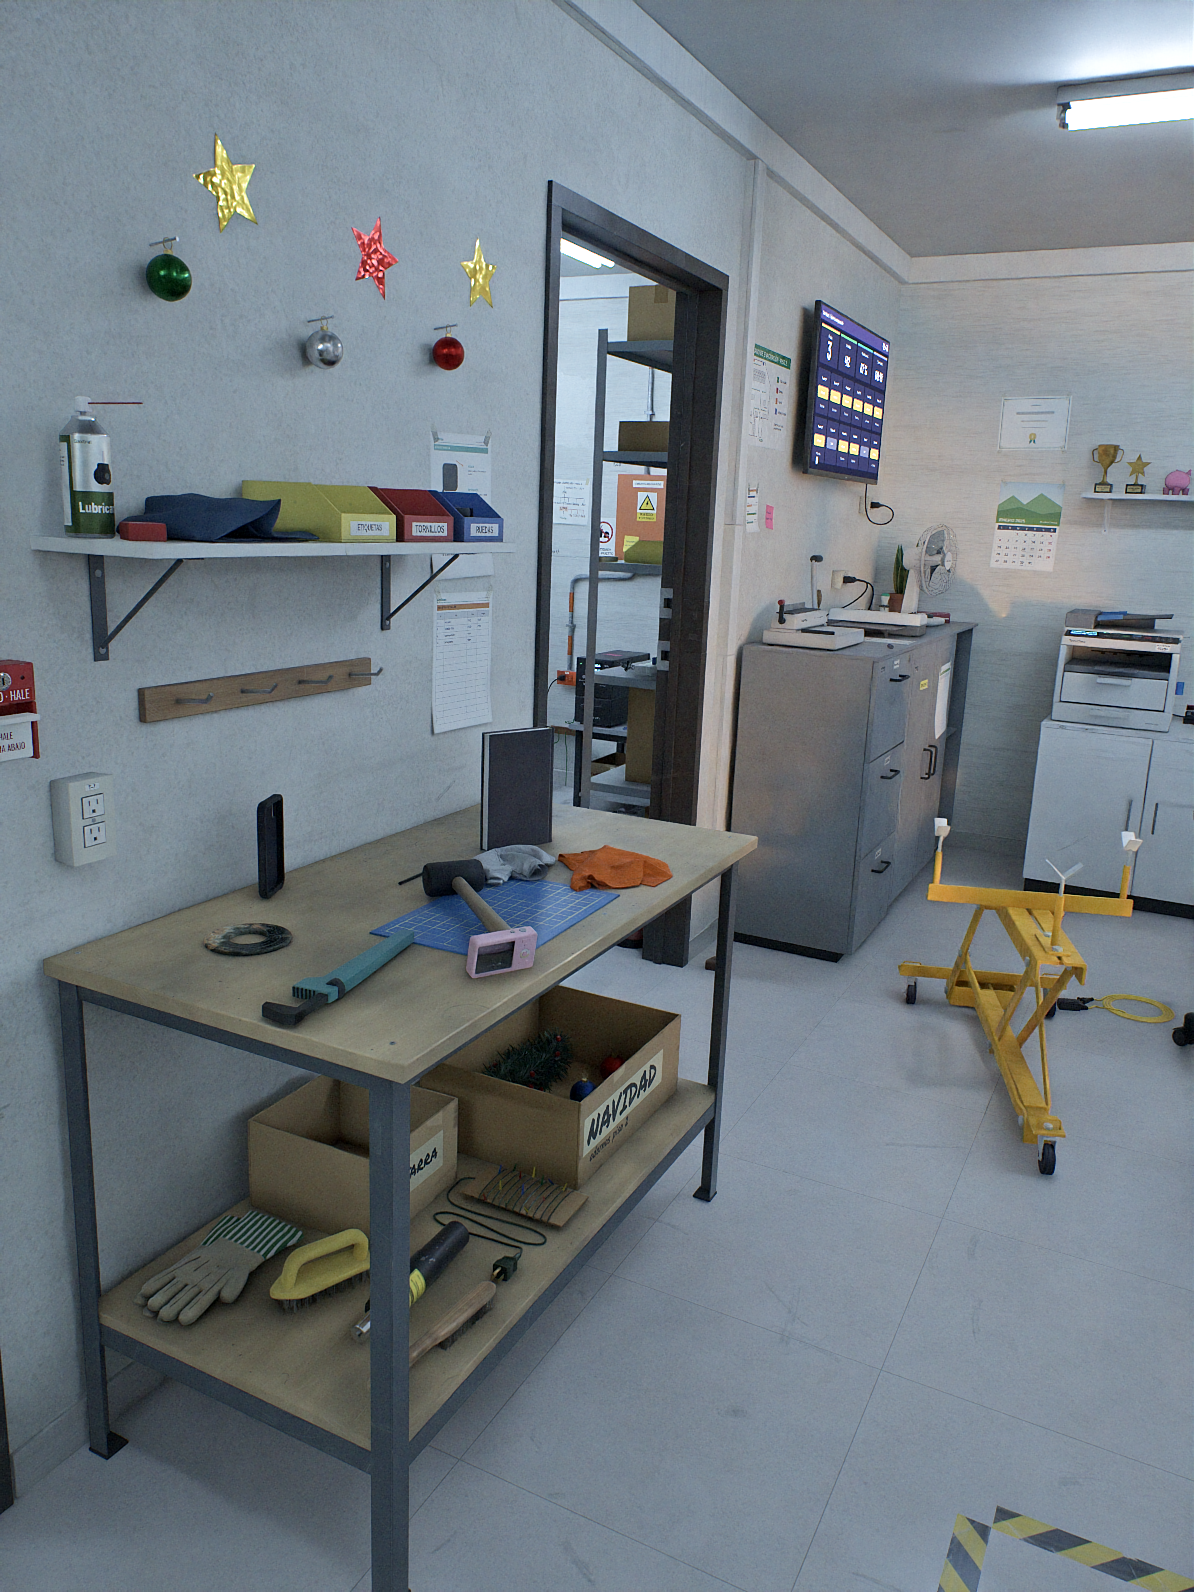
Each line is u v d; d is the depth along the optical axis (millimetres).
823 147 3579
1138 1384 2020
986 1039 3363
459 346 2177
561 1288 1890
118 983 1528
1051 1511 1750
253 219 1767
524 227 2421
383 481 2129
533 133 2403
